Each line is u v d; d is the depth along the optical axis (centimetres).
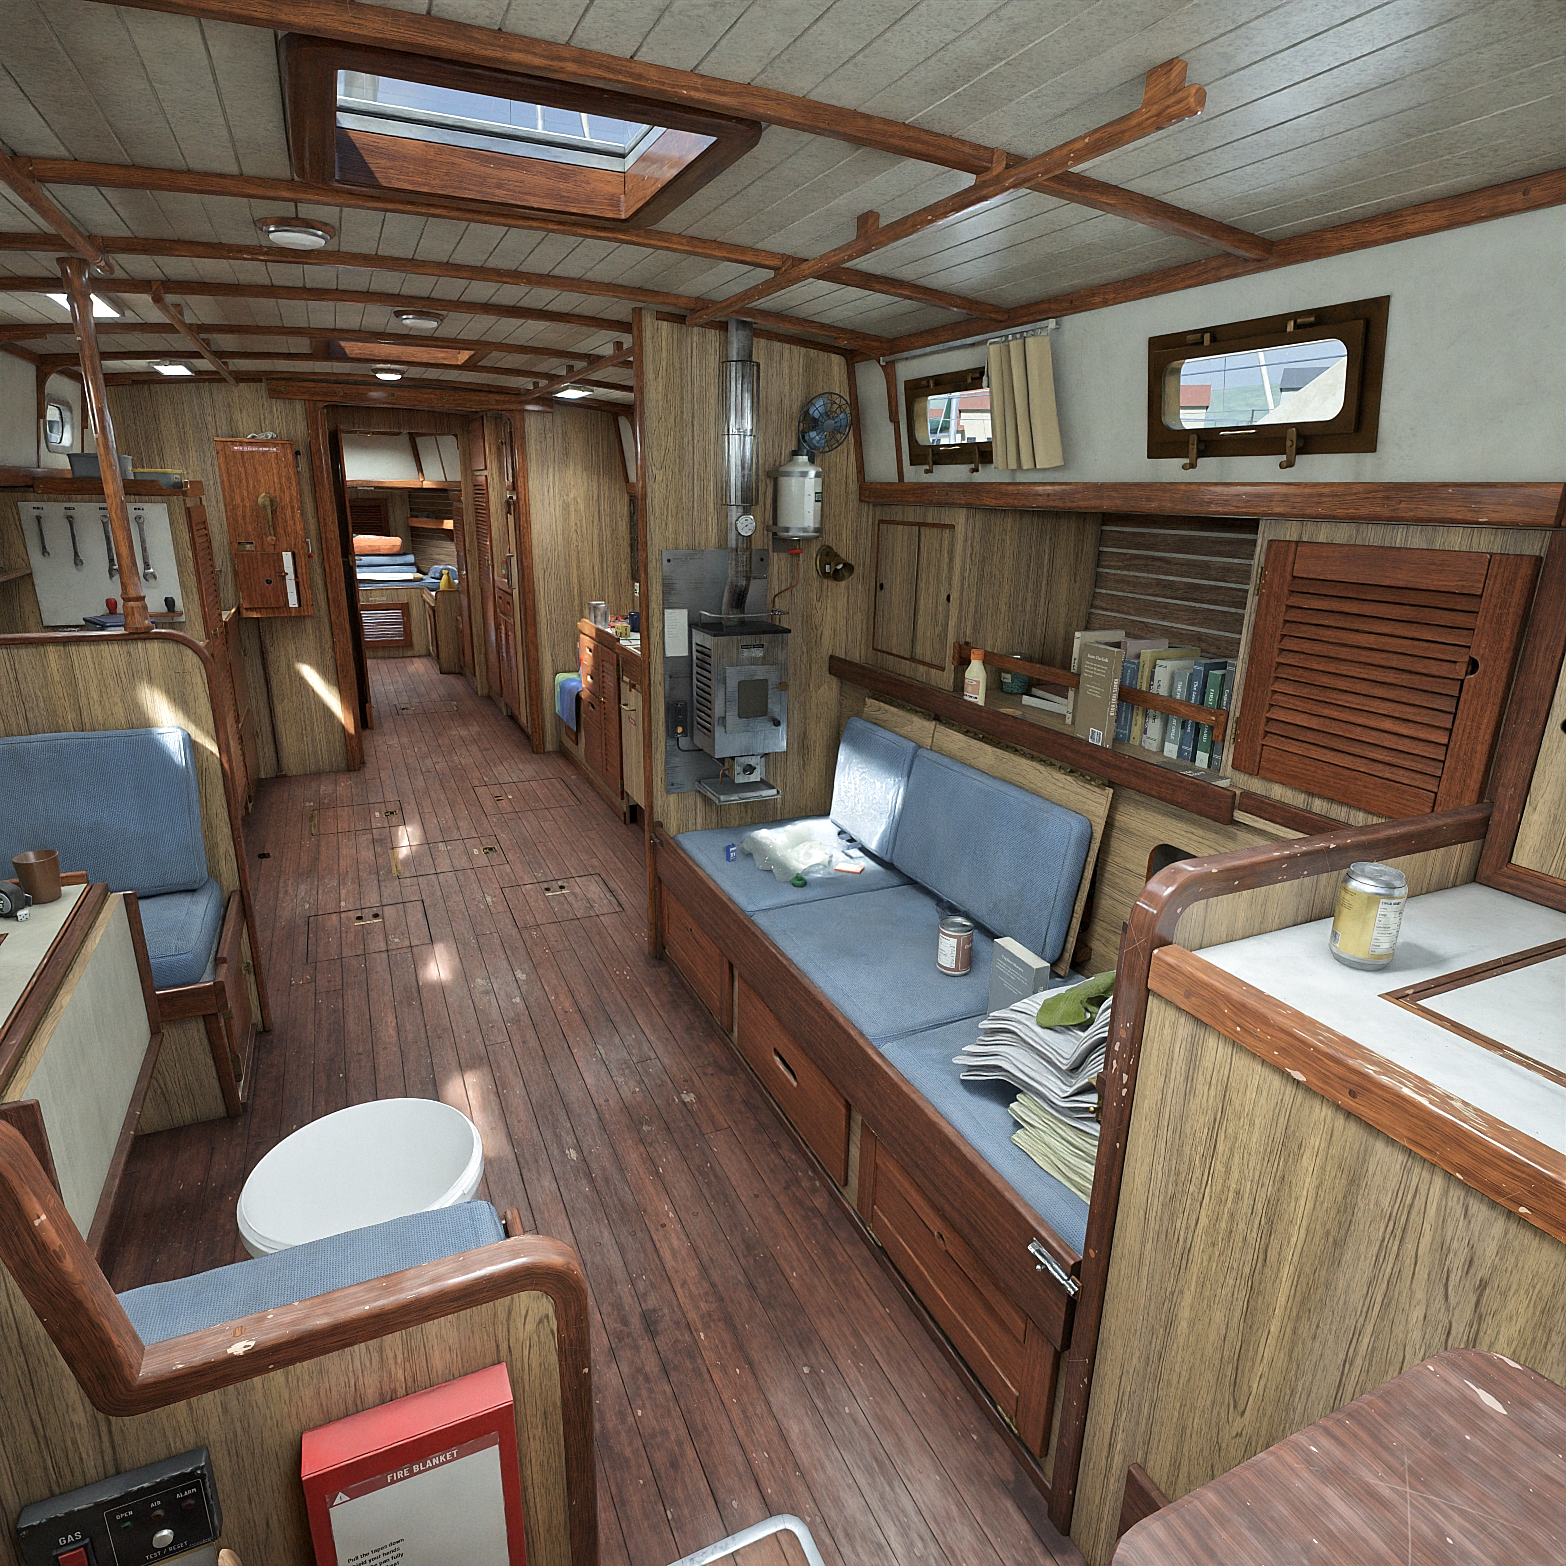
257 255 197.4
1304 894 121.2
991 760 231.1
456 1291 84.3
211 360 329.6
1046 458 207.9
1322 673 166.1
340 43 103.9
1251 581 177.5
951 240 173.4
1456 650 145.4
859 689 300.6
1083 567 277.1
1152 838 195.0
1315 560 163.9
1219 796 172.8
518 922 332.7
